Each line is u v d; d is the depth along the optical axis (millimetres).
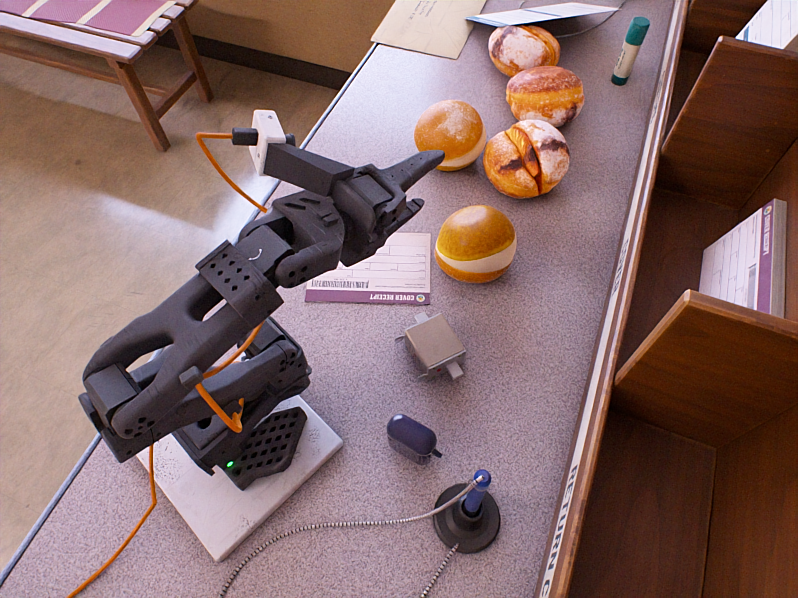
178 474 482
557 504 470
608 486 457
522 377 543
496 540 463
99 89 2299
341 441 498
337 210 405
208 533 456
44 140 2133
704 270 567
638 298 556
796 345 326
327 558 457
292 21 2079
